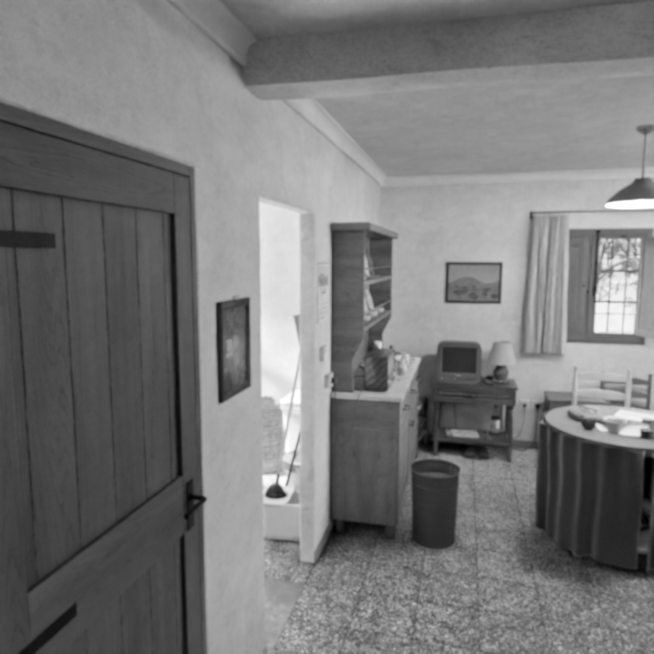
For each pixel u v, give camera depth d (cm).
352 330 345.8
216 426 189.9
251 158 212.3
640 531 336.0
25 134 104.2
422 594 298.0
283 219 470.4
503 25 178.7
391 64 189.9
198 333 174.8
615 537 316.2
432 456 507.1
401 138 360.9
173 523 163.4
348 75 194.6
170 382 161.8
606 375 431.6
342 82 197.5
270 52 197.5
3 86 98.8
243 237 207.4
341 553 339.3
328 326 342.4
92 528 129.4
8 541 103.4
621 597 295.9
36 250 109.7
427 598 294.5
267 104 227.0
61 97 112.8
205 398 181.1
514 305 516.9
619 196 325.2
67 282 118.5
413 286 537.1
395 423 344.2
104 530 133.8
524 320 516.3
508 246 512.0
